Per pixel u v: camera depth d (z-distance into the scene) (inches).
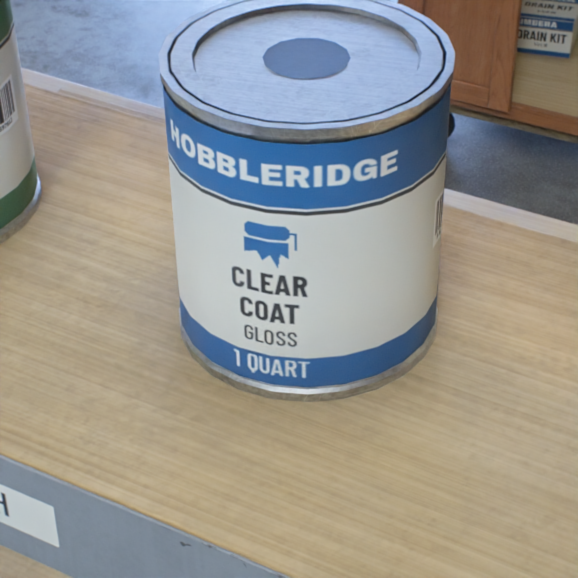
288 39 20.68
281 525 19.36
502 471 20.15
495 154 140.37
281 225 19.50
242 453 20.51
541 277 23.88
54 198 26.06
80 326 22.97
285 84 19.59
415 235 20.41
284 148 18.72
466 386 21.64
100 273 24.15
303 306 20.31
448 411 21.19
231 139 18.91
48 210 25.74
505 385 21.65
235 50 20.42
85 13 166.98
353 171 19.02
